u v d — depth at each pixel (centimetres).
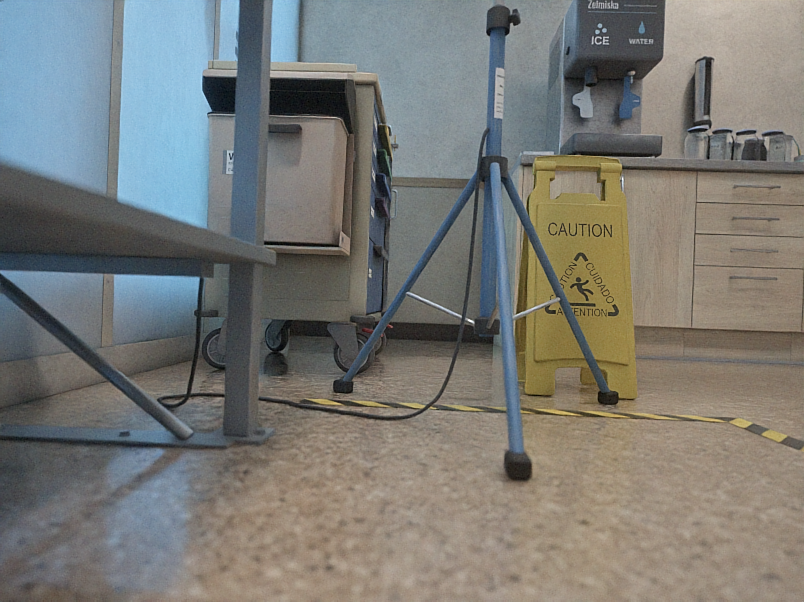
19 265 76.5
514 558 45.7
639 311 234.1
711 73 285.1
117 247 60.2
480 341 298.1
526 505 57.9
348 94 132.8
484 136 102.8
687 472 71.9
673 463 75.9
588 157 139.8
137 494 56.9
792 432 98.8
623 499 60.8
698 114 286.7
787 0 293.8
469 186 106.1
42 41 102.5
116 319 130.6
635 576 43.4
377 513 54.2
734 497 62.8
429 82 299.7
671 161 229.8
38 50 101.5
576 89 259.5
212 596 38.3
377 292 187.4
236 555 44.4
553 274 111.5
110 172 125.5
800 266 232.0
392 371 163.1
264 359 181.7
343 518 52.7
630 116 252.1
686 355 239.9
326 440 81.3
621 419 104.8
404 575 42.2
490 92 103.5
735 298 232.8
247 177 79.5
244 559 43.8
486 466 71.2
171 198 156.8
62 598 37.3
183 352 166.9
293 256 147.8
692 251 233.4
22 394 99.6
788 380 177.3
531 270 134.1
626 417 106.3
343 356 154.2
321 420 94.4
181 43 159.6
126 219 42.1
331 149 130.1
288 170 130.5
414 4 300.0
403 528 50.9
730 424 103.9
